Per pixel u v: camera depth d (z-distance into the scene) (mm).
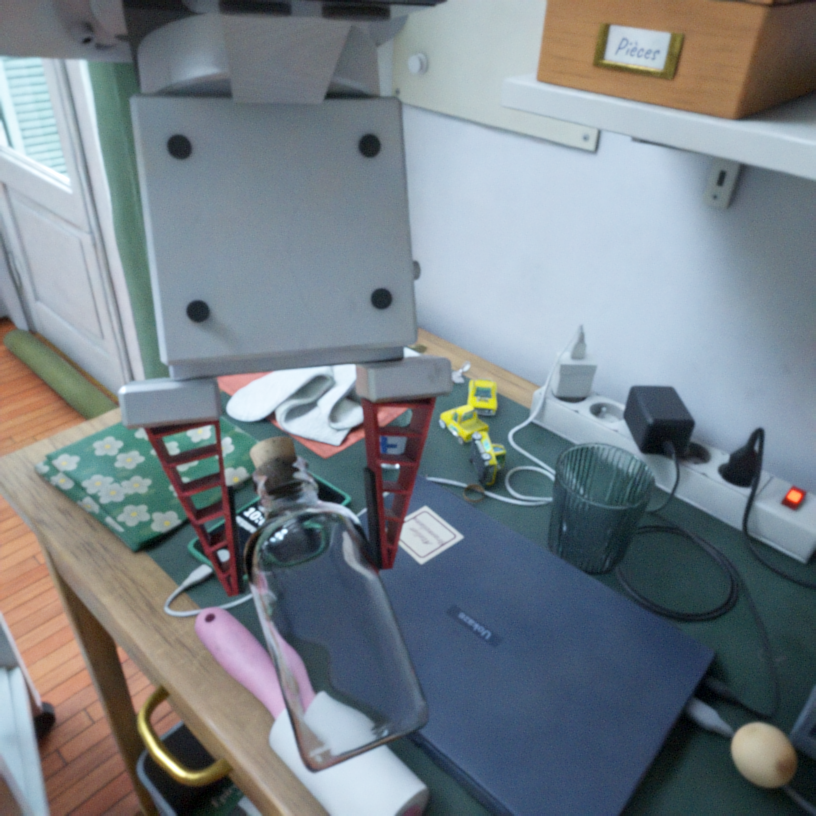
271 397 813
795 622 605
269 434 788
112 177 1035
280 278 191
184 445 752
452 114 844
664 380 796
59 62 1478
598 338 834
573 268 820
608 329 820
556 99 493
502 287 904
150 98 177
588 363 775
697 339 749
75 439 765
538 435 809
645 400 720
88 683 1346
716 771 494
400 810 417
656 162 703
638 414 719
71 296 2044
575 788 457
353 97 191
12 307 2333
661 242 733
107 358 2028
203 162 182
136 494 683
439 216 930
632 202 738
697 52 429
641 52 451
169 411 195
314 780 441
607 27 458
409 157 925
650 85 456
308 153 189
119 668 938
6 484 702
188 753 1096
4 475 712
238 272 187
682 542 678
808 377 685
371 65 191
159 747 565
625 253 766
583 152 753
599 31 462
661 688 521
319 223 192
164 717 1299
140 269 1126
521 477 747
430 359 215
